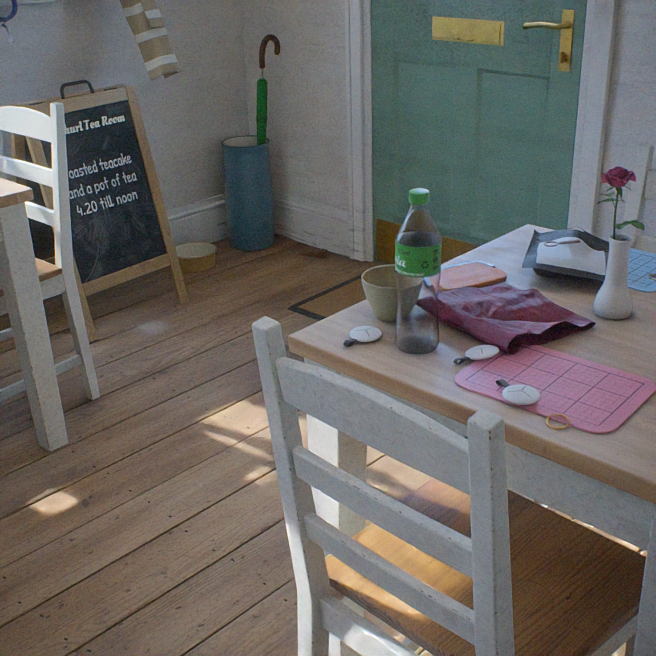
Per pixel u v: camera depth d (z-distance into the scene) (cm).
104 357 304.5
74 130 306.3
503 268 165.7
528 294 149.5
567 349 135.5
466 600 129.6
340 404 105.8
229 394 278.9
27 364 240.1
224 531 218.0
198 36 370.4
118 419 267.4
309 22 356.8
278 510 224.9
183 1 360.5
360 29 337.8
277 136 392.3
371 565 117.2
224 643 185.0
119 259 322.0
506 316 144.3
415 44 324.2
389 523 109.4
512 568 135.4
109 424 265.0
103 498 231.6
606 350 134.8
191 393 280.2
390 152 349.6
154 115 365.9
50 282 254.6
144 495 232.4
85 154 309.9
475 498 94.4
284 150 392.0
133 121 322.7
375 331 140.6
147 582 202.3
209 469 242.1
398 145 347.3
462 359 132.5
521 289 156.6
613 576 133.2
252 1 375.6
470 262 165.6
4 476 242.1
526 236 180.9
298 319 327.6
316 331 143.7
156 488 235.0
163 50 323.2
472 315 142.0
